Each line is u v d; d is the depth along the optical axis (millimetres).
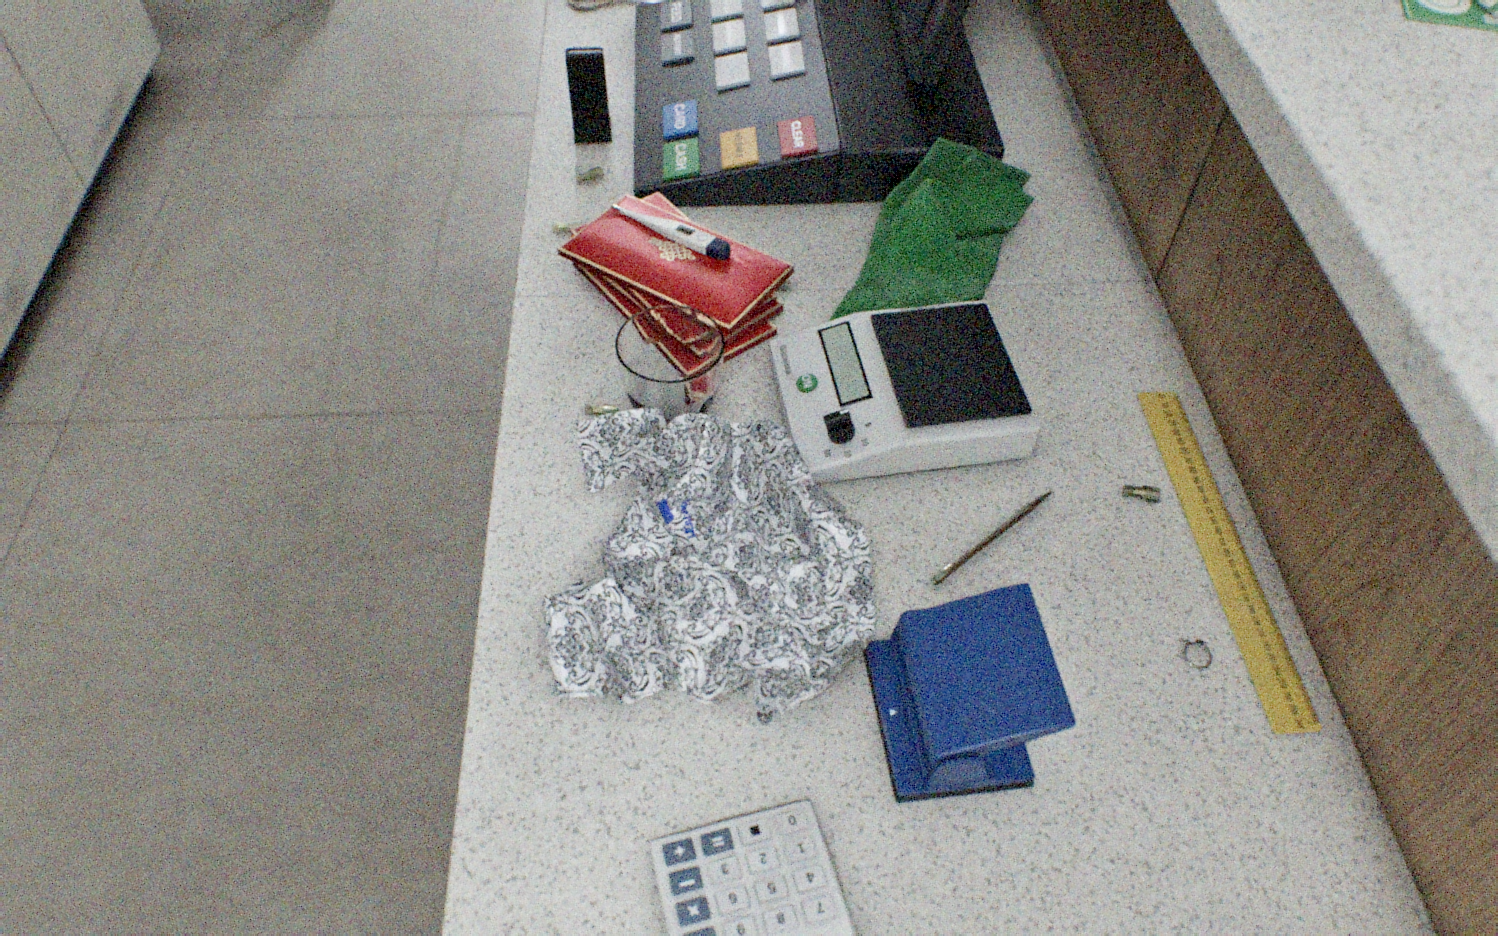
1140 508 838
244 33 2624
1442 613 632
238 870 1383
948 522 826
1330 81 585
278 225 2179
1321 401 746
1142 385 920
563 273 995
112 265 2096
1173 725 724
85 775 1458
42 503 1739
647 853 665
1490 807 598
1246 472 850
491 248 2148
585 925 638
